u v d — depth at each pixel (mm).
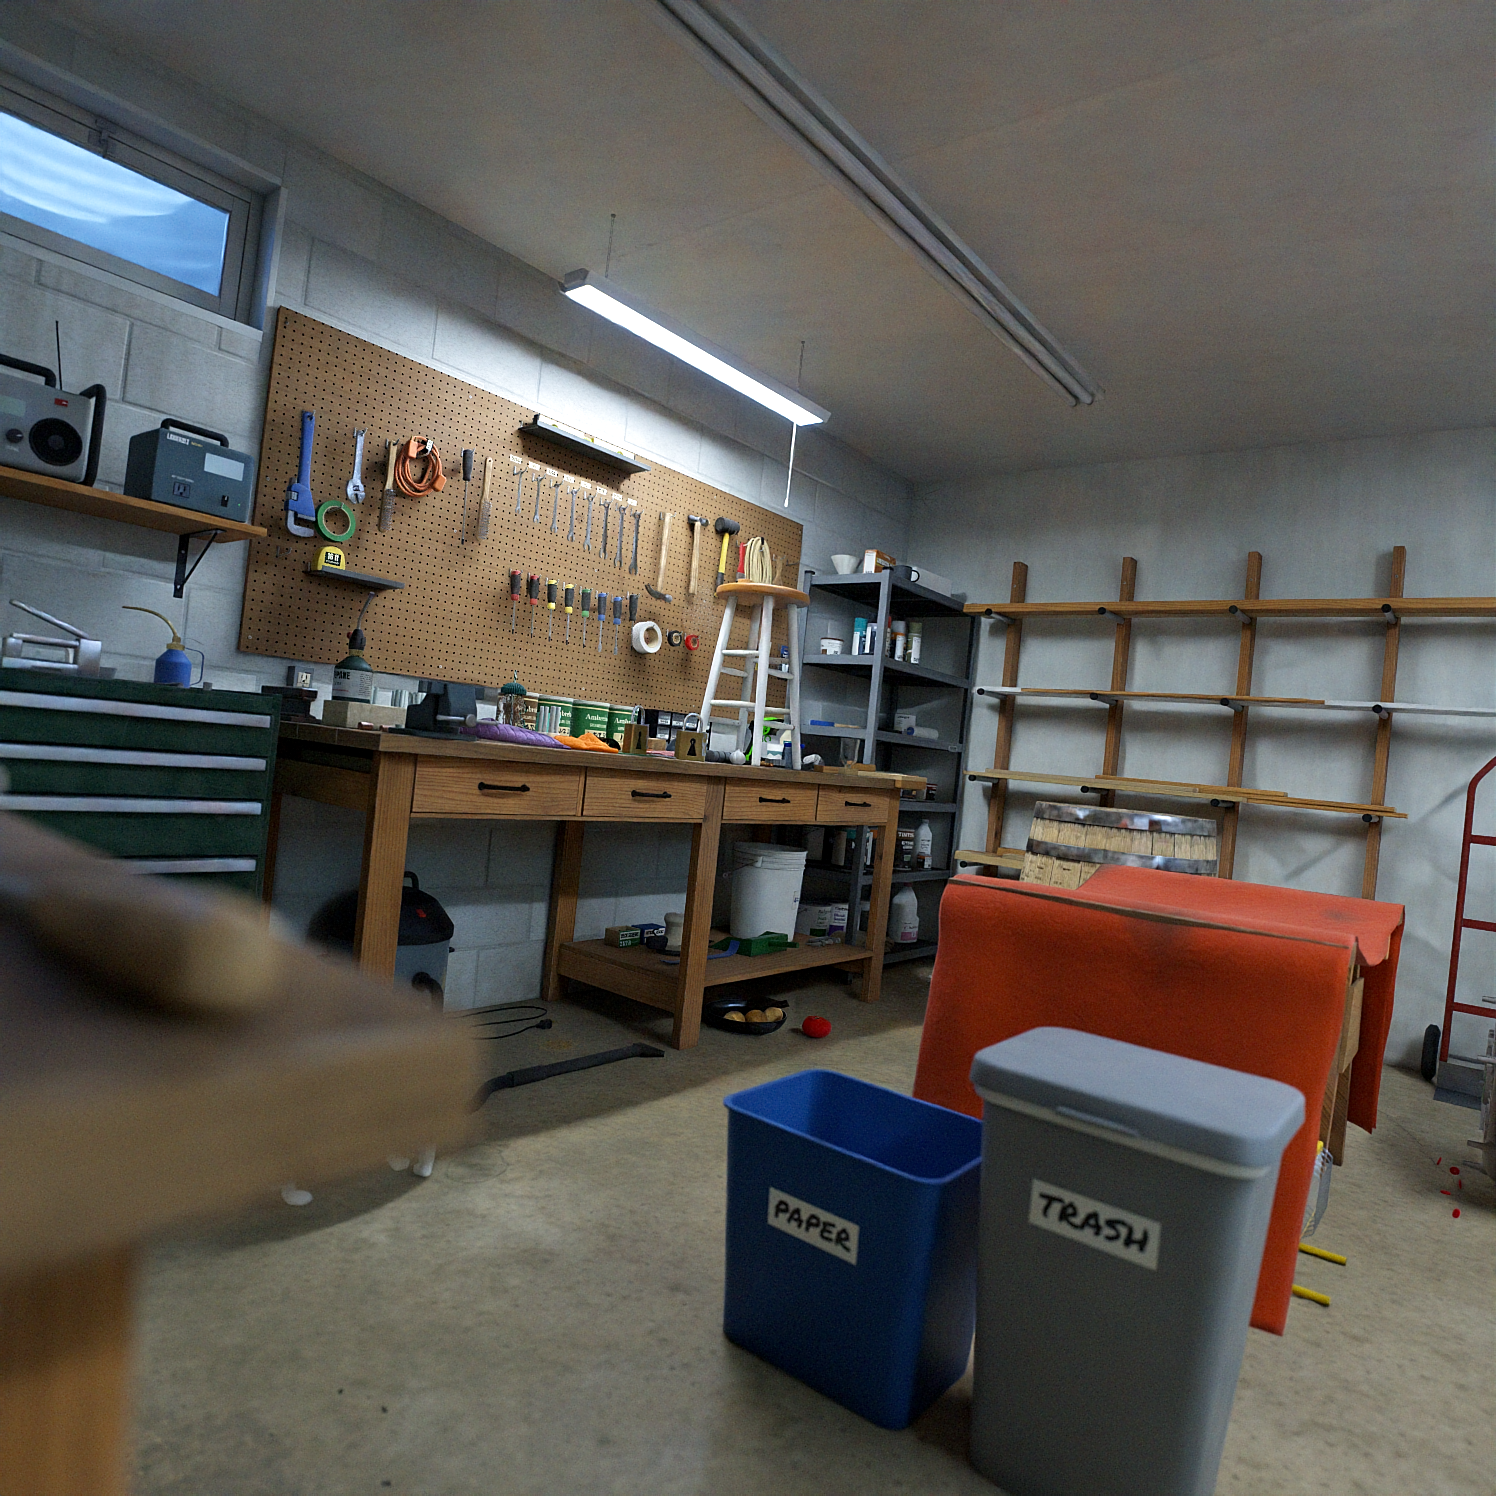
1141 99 2100
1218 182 2358
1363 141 2139
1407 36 1822
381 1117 250
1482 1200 2372
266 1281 1544
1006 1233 1255
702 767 2884
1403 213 2382
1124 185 2417
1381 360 3182
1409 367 3206
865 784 3594
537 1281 1638
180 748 2008
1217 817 4117
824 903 4495
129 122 2288
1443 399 3415
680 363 3747
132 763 1908
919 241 2639
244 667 2565
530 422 3199
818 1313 1417
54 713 1825
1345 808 3665
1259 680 4050
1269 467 4078
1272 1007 1596
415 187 2761
